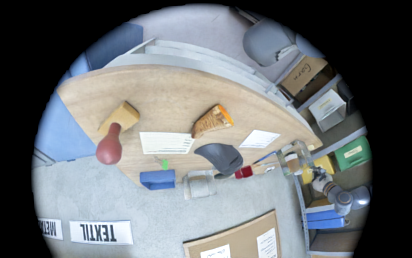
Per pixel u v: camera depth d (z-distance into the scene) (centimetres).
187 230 47.7
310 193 85.1
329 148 43.8
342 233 40.9
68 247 20.6
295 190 91.1
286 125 18.8
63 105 8.8
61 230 21.4
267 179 78.2
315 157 56.0
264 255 53.6
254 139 23.6
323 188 24.0
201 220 51.6
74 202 30.6
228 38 39.0
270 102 13.1
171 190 51.9
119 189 43.0
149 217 44.0
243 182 68.4
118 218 38.5
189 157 27.8
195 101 11.9
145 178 30.0
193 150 24.6
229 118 13.2
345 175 47.1
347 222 29.7
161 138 17.6
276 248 58.3
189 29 31.2
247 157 35.5
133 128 13.6
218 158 23.6
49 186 23.6
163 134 16.8
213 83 9.6
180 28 29.5
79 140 20.7
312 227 58.7
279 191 79.5
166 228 44.9
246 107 13.8
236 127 18.6
